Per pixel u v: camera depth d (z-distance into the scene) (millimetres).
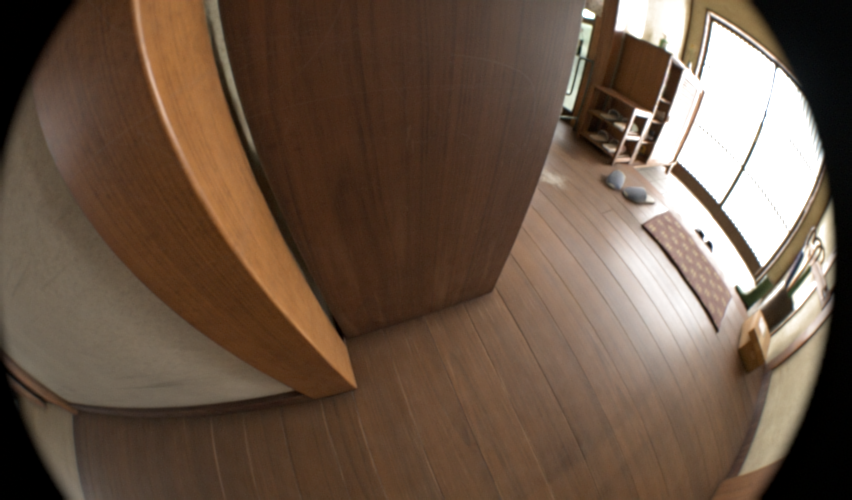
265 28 147
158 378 287
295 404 531
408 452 474
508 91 280
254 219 216
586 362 584
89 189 69
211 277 172
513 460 447
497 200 437
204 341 256
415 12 181
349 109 244
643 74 936
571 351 609
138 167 87
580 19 203
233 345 255
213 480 358
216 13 137
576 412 501
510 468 435
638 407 471
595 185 1116
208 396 403
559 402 525
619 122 1206
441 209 408
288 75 192
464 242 498
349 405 540
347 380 485
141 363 239
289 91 205
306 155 265
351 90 228
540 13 197
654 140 1363
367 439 491
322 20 163
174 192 112
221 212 149
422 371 597
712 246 893
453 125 300
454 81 253
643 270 775
